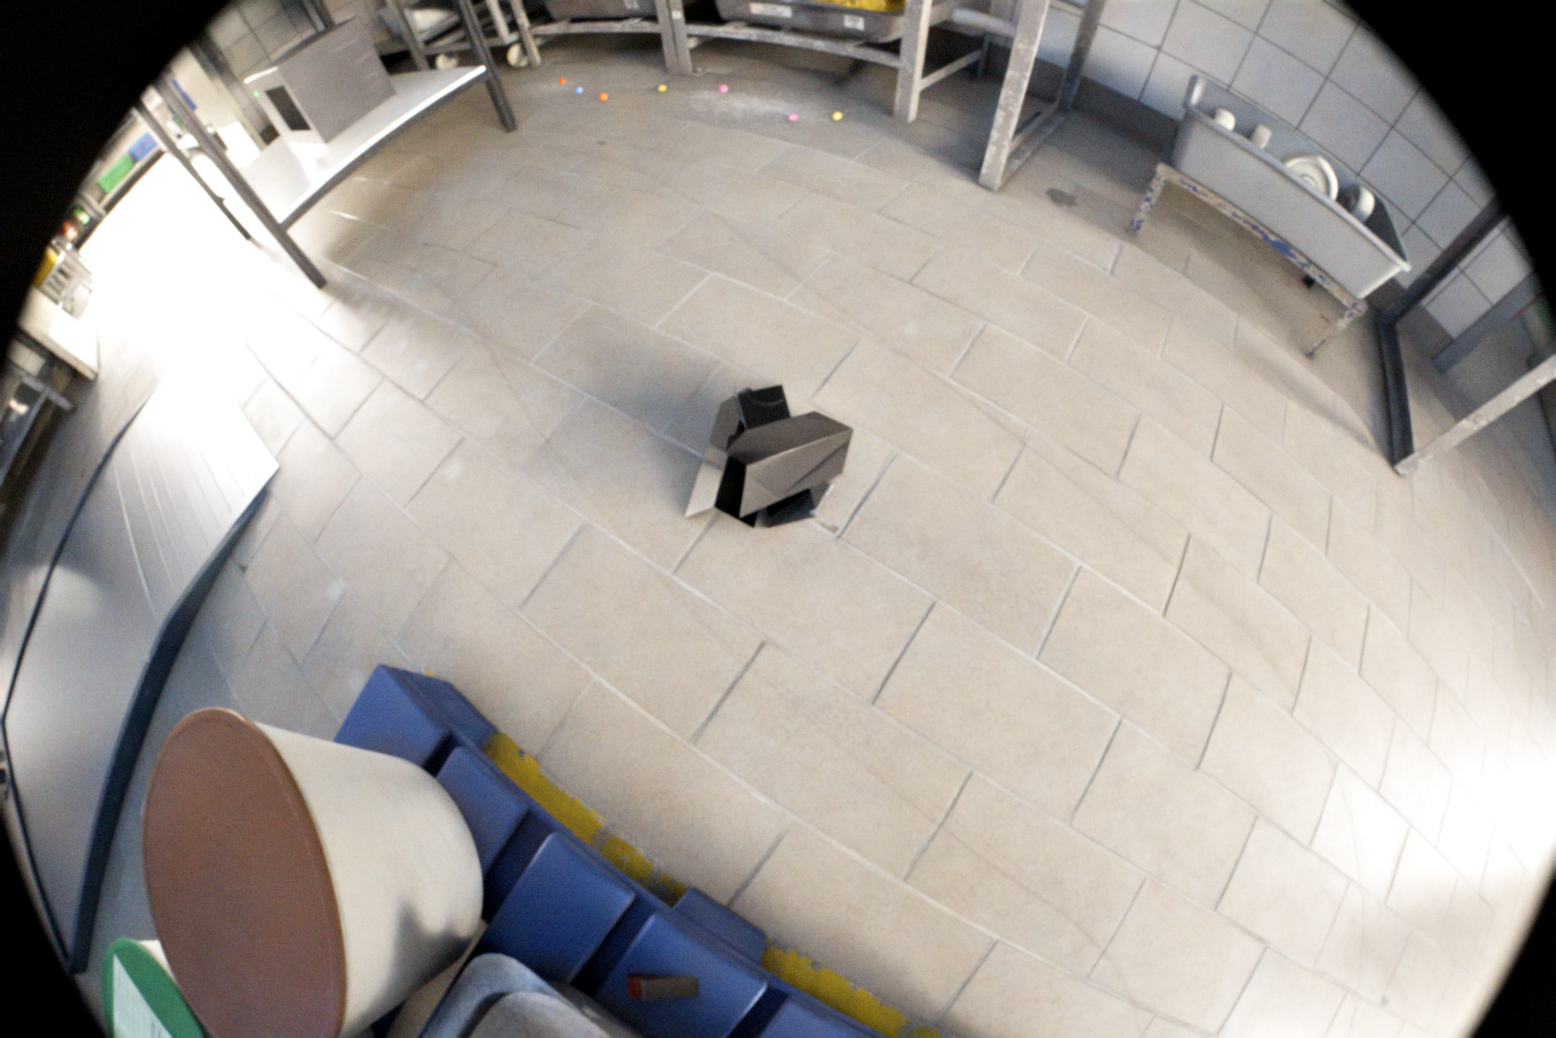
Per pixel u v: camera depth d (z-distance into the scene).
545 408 0.743
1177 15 0.619
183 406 0.822
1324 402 0.738
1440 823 0.491
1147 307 0.791
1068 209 0.874
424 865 0.343
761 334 0.768
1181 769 0.571
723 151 0.939
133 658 0.601
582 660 0.634
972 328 0.767
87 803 0.507
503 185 0.953
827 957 0.530
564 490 0.701
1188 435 0.710
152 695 0.604
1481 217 0.393
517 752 0.602
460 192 0.964
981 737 0.597
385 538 0.693
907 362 0.747
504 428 0.737
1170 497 0.679
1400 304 0.738
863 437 0.711
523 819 0.466
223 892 0.221
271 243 1.032
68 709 0.567
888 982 0.518
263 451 0.760
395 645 0.646
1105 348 0.758
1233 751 0.572
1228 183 0.616
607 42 1.257
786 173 0.903
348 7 1.169
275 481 0.740
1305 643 0.608
